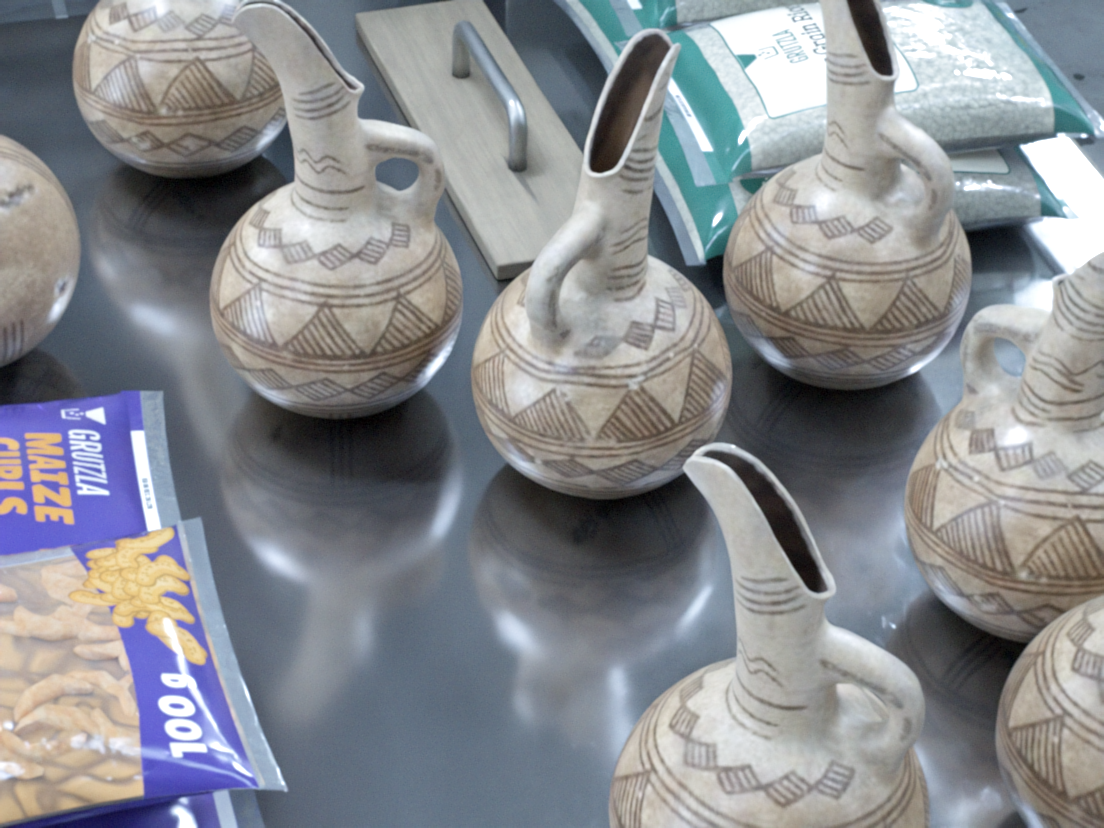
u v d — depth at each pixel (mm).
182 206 1586
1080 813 1104
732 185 1540
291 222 1355
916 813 1076
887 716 1091
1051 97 1530
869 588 1319
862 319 1380
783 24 1559
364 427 1414
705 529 1353
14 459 1303
